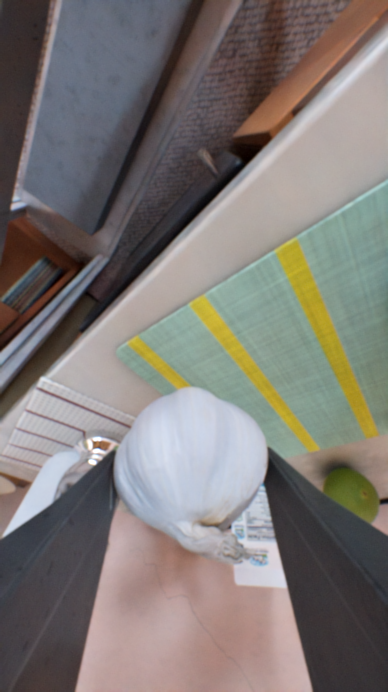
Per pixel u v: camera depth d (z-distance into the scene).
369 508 0.265
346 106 0.100
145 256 0.451
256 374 0.203
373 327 0.166
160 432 0.066
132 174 0.714
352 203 0.120
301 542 0.059
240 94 0.697
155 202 0.888
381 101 0.098
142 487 0.064
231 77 0.676
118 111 0.554
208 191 0.375
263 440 0.076
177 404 0.071
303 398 0.220
